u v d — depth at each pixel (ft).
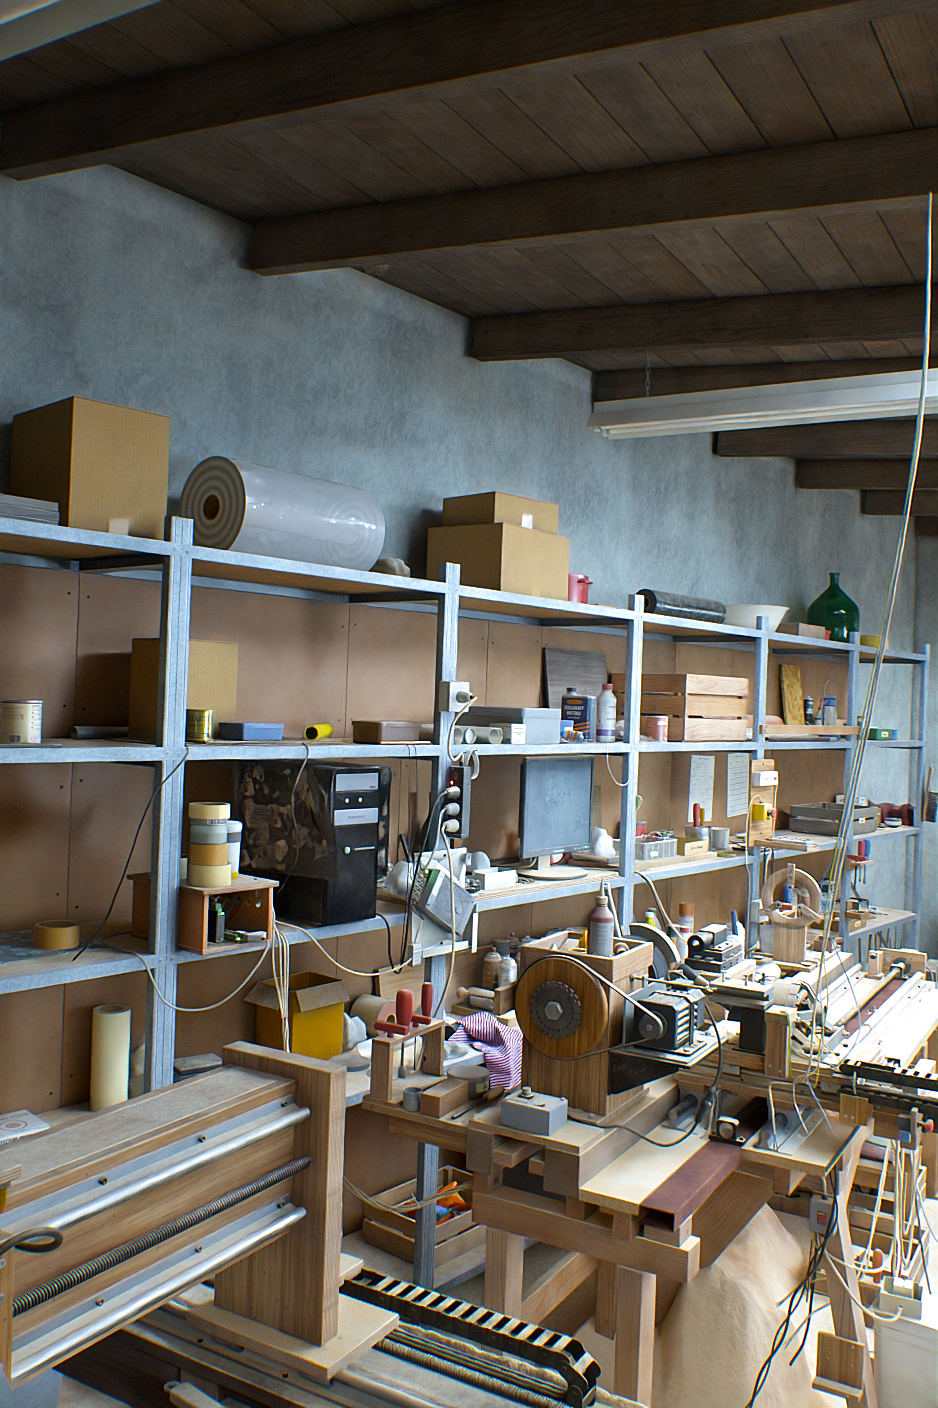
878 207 8.183
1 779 9.175
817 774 20.629
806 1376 10.087
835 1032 9.718
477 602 12.318
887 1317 9.524
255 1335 5.020
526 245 9.605
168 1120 4.503
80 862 9.718
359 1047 11.365
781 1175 8.861
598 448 15.440
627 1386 8.046
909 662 20.974
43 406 8.762
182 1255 4.446
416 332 12.760
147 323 10.188
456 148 8.957
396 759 12.549
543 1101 8.534
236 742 9.340
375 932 12.371
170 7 7.275
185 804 10.503
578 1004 8.711
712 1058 9.643
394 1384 5.052
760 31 6.109
